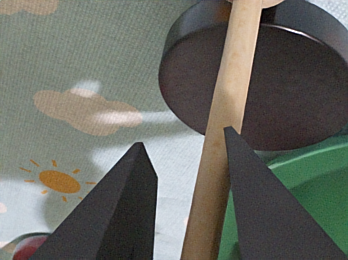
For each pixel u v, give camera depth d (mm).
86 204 96
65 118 254
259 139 194
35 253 88
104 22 200
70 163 283
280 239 78
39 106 251
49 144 273
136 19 196
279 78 168
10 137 275
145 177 108
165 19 193
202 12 163
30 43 217
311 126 183
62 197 315
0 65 232
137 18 195
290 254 75
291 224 80
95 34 206
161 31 198
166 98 186
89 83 230
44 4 199
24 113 257
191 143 249
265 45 159
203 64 170
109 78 224
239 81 119
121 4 192
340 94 169
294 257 75
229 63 122
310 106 175
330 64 160
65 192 309
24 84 240
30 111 255
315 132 185
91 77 226
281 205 83
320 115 178
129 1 190
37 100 247
